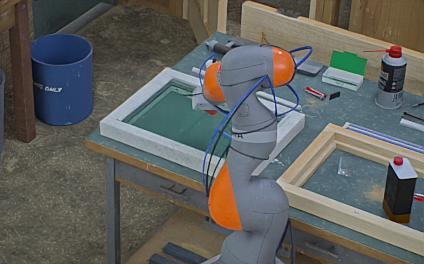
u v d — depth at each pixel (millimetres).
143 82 6039
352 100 4375
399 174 3667
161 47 6350
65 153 5483
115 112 4143
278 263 3787
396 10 5977
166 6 6655
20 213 5092
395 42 6075
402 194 3687
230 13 6706
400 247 3660
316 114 4284
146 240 4658
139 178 4140
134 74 6103
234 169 3384
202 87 3829
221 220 3422
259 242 3472
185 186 4038
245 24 4987
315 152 3981
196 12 6331
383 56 4275
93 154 5484
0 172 5338
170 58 6255
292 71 3373
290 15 4874
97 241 4952
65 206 5145
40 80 5543
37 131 5627
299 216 3773
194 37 6453
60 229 5010
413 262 3601
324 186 3914
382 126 4234
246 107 3339
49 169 5371
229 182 3389
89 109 5723
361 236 3698
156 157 4018
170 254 4528
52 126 5668
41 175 5330
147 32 6483
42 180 5299
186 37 6452
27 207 5129
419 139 4172
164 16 6646
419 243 3611
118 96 5917
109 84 6011
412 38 6010
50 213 5099
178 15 6640
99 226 5037
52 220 5059
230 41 4669
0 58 5825
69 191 5237
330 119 4260
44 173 5344
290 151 4079
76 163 5419
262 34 4975
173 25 6562
